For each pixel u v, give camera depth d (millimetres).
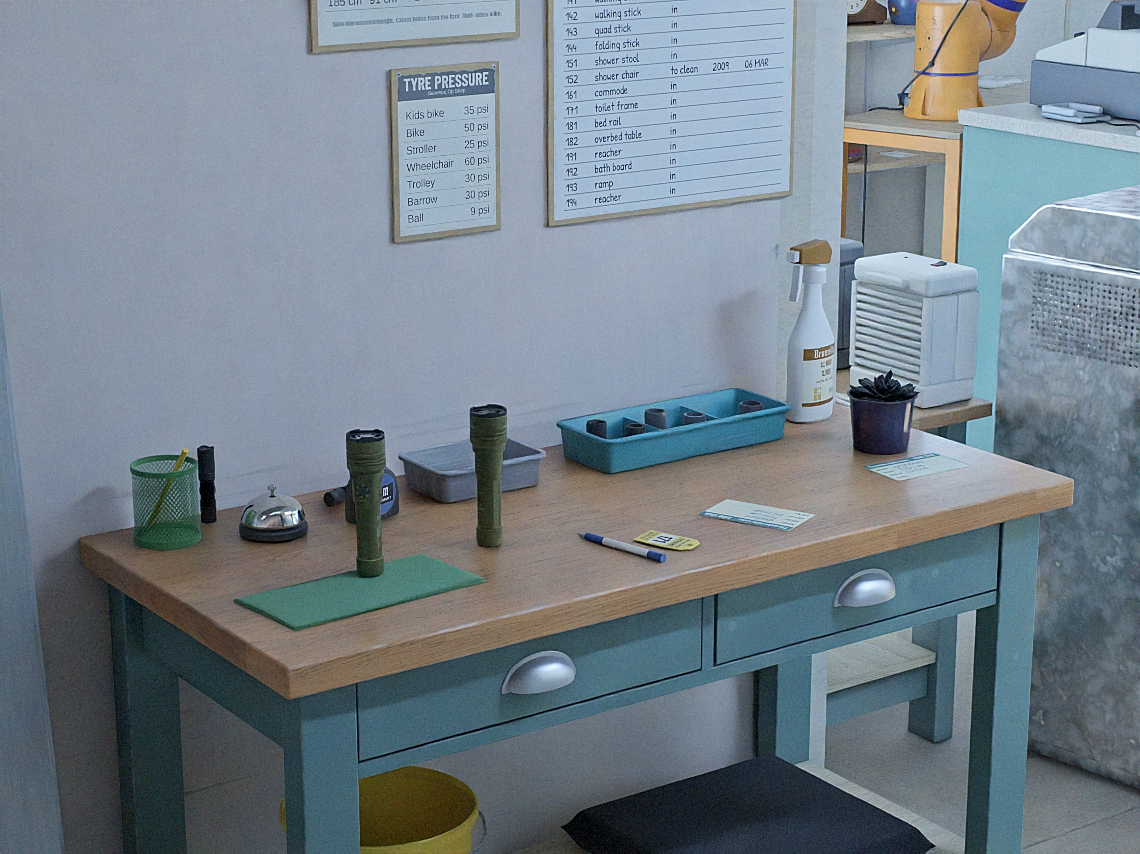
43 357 2788
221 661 2700
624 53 3178
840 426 3351
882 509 2968
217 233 2887
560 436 3269
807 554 2841
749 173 3354
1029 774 3968
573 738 3405
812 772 3564
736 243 3378
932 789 3909
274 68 2883
